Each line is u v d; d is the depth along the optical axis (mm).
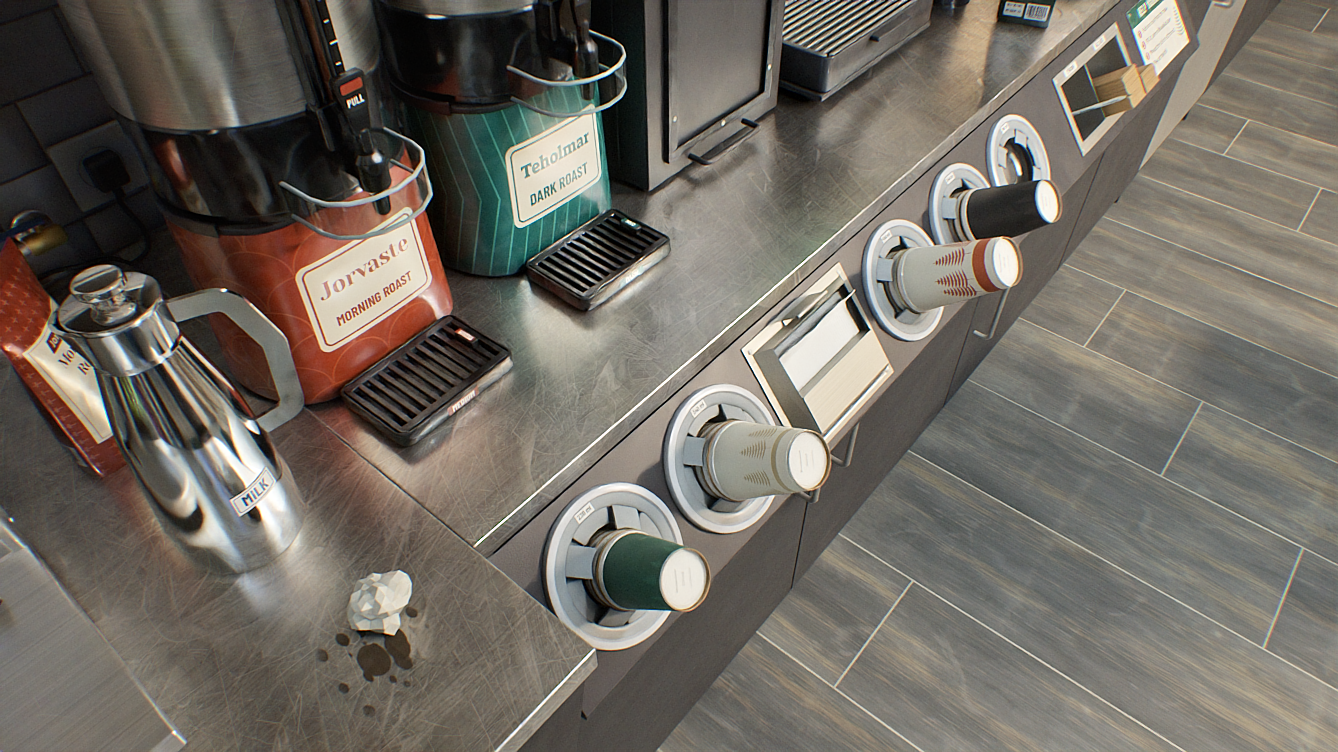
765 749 1591
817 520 1605
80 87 968
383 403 871
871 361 1103
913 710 1638
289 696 685
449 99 893
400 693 686
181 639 720
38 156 969
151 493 685
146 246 1057
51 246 975
